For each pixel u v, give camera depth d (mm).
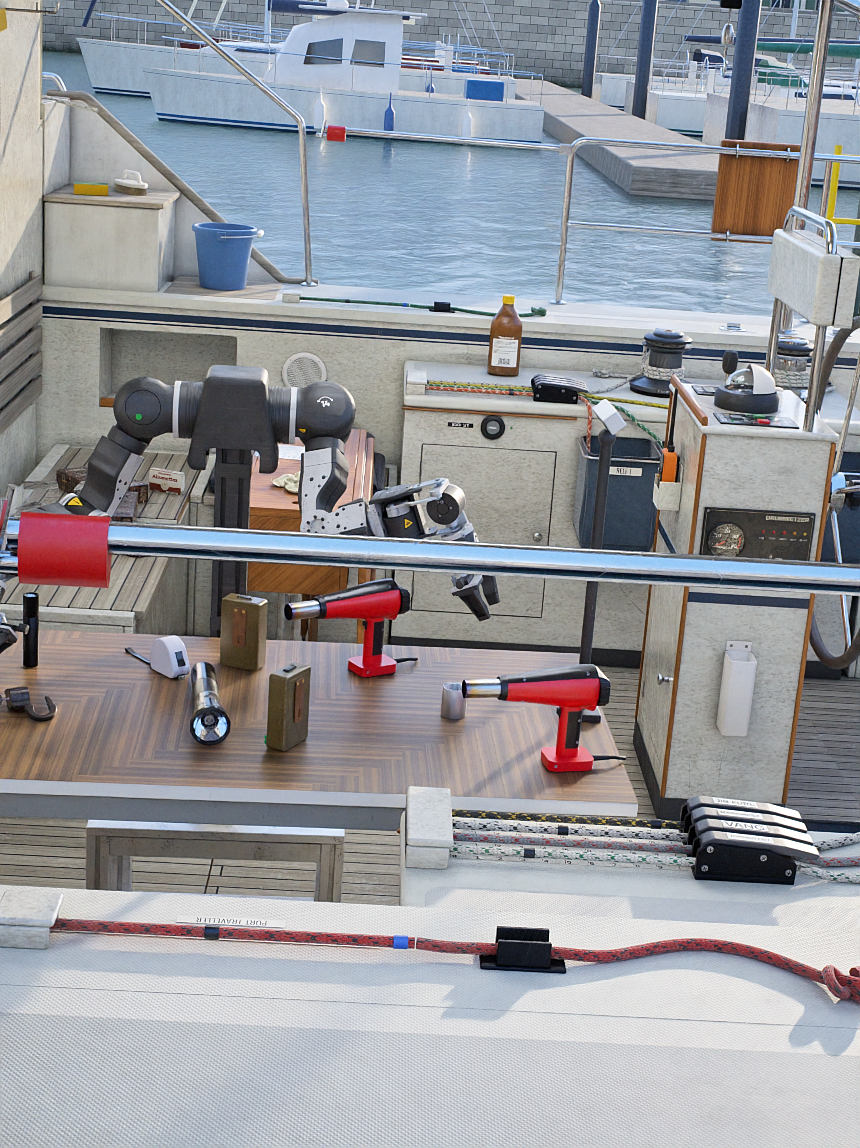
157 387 2953
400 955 1727
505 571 1223
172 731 2613
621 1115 1495
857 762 4748
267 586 4181
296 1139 1433
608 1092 1527
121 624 4141
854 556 5017
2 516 1179
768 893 2234
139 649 2937
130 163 5957
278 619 4314
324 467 2951
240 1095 1486
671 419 4263
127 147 5946
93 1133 1422
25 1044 1537
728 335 5618
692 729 4221
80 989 1629
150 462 5546
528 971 1712
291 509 4125
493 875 2230
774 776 4261
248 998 1634
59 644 2934
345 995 1649
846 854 2359
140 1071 1509
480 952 1726
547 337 5623
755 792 4273
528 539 5225
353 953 1725
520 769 2565
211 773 2478
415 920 1797
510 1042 1592
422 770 2538
